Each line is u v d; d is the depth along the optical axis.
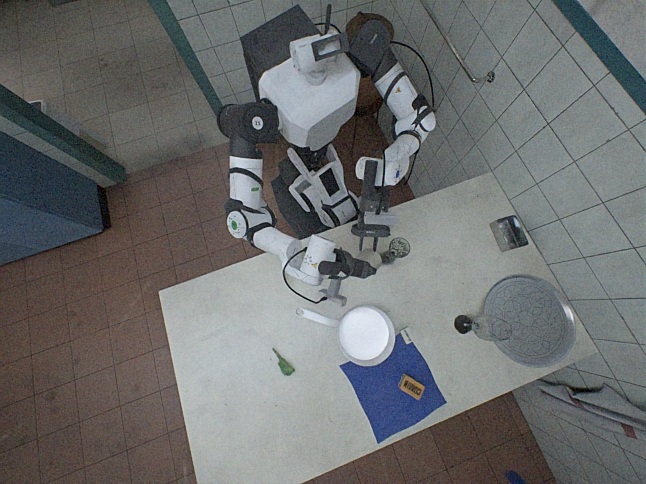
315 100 0.683
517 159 0.987
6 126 1.312
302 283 1.009
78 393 1.591
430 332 0.960
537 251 1.035
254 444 0.873
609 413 0.921
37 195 1.389
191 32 1.221
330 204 1.196
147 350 1.651
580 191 0.813
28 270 1.787
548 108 0.819
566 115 0.777
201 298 0.997
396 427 0.881
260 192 0.753
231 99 1.632
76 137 1.599
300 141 0.774
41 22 2.370
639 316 0.777
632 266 0.750
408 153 0.779
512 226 1.047
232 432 0.882
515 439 1.514
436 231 1.059
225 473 0.853
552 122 0.822
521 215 1.059
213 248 1.818
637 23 0.584
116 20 2.370
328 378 0.923
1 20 2.379
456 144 1.282
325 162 1.984
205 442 0.875
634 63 0.610
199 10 1.155
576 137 0.772
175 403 1.573
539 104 0.840
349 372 0.926
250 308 0.986
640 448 0.919
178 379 0.925
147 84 2.183
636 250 0.728
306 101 0.676
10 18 2.385
